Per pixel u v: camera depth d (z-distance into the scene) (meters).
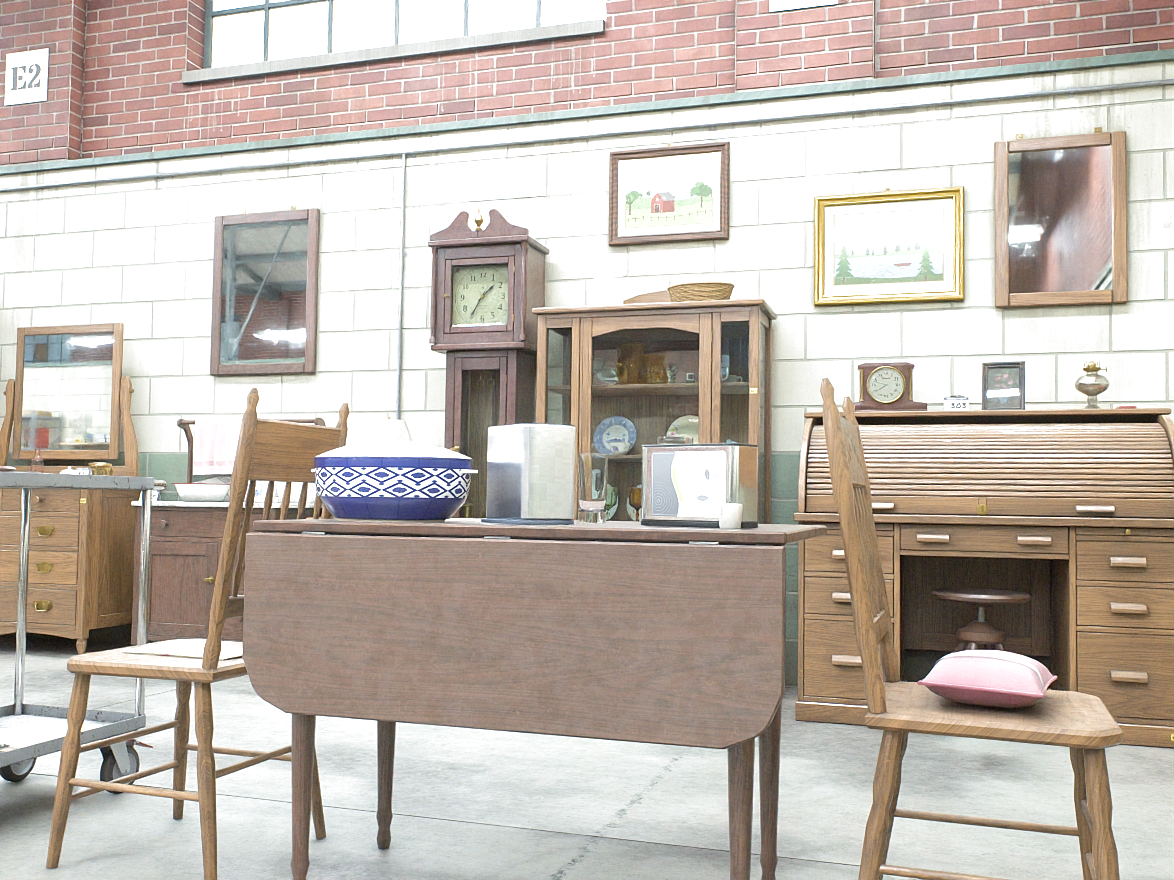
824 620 3.968
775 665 1.788
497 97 5.379
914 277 4.627
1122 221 4.373
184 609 5.142
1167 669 3.621
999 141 4.533
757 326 4.417
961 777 3.176
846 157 4.750
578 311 4.635
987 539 3.811
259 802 2.814
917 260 4.626
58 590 5.239
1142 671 3.643
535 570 1.923
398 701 1.991
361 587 2.025
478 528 1.986
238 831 2.568
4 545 5.352
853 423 2.209
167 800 2.820
